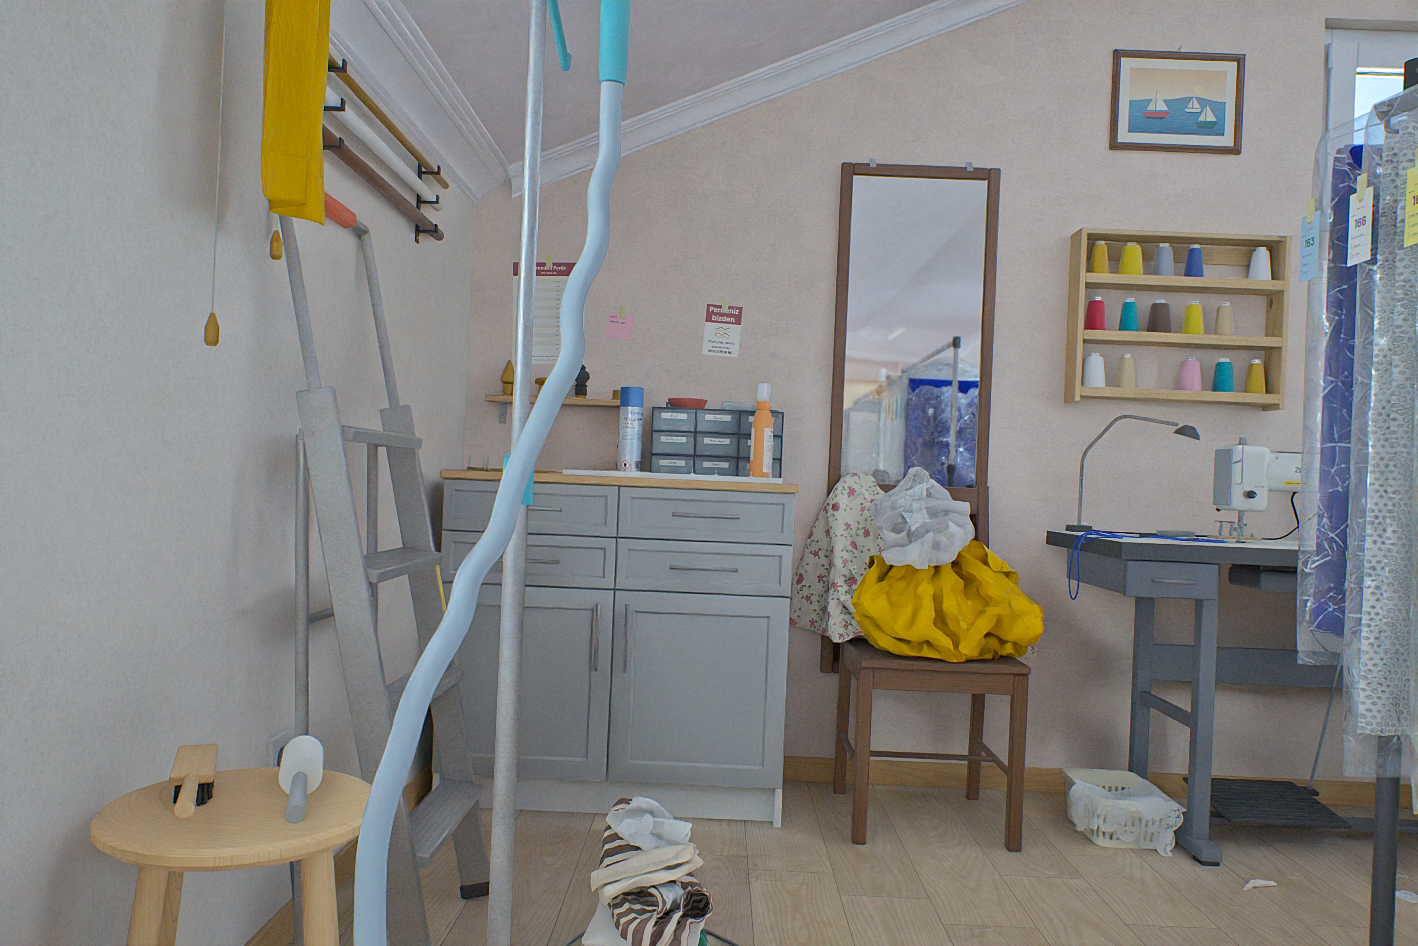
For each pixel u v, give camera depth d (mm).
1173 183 2984
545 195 3002
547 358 3001
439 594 2062
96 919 1271
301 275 1661
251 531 1650
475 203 2987
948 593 2524
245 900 1686
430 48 2118
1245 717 2981
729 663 2564
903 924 2035
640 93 2769
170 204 1370
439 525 2771
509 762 1108
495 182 2974
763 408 2755
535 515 2569
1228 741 2981
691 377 2998
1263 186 2982
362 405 2136
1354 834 2713
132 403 1301
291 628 1824
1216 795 2682
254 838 1128
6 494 1078
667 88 2804
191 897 1506
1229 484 2607
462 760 2061
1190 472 2983
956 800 2862
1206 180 2983
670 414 2845
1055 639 2986
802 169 2995
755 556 2563
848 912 2081
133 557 1318
